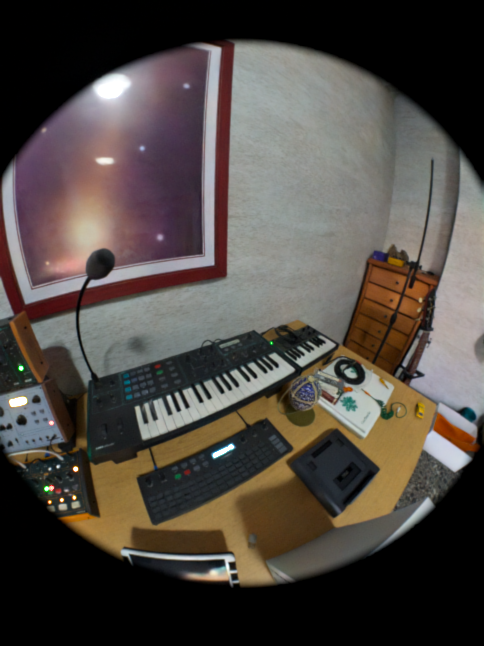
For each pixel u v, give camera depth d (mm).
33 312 343
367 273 1356
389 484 268
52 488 188
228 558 142
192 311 668
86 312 456
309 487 289
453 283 896
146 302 558
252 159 535
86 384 527
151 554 128
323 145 655
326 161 706
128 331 558
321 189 764
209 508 267
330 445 365
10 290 284
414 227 1198
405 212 1221
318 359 661
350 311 1546
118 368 582
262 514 258
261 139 513
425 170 920
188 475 309
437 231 1035
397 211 1280
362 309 1479
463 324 868
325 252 974
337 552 96
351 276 1286
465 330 857
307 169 672
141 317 567
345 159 767
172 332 655
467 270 782
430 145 770
